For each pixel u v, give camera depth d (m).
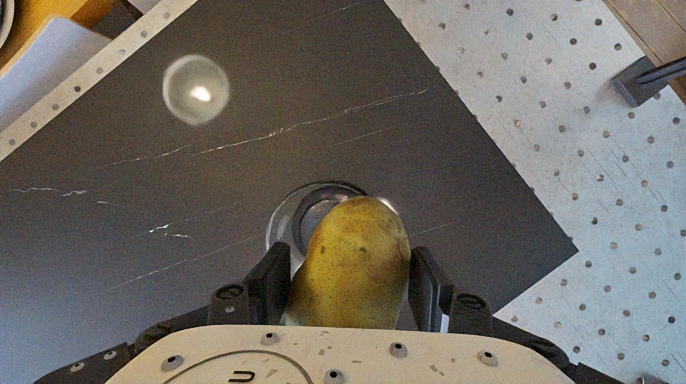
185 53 0.459
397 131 0.449
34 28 0.534
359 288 0.118
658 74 0.398
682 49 1.220
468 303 0.093
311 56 0.453
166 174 0.462
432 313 0.101
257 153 0.457
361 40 0.450
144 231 0.465
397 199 0.451
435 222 0.449
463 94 0.448
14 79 0.477
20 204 0.471
